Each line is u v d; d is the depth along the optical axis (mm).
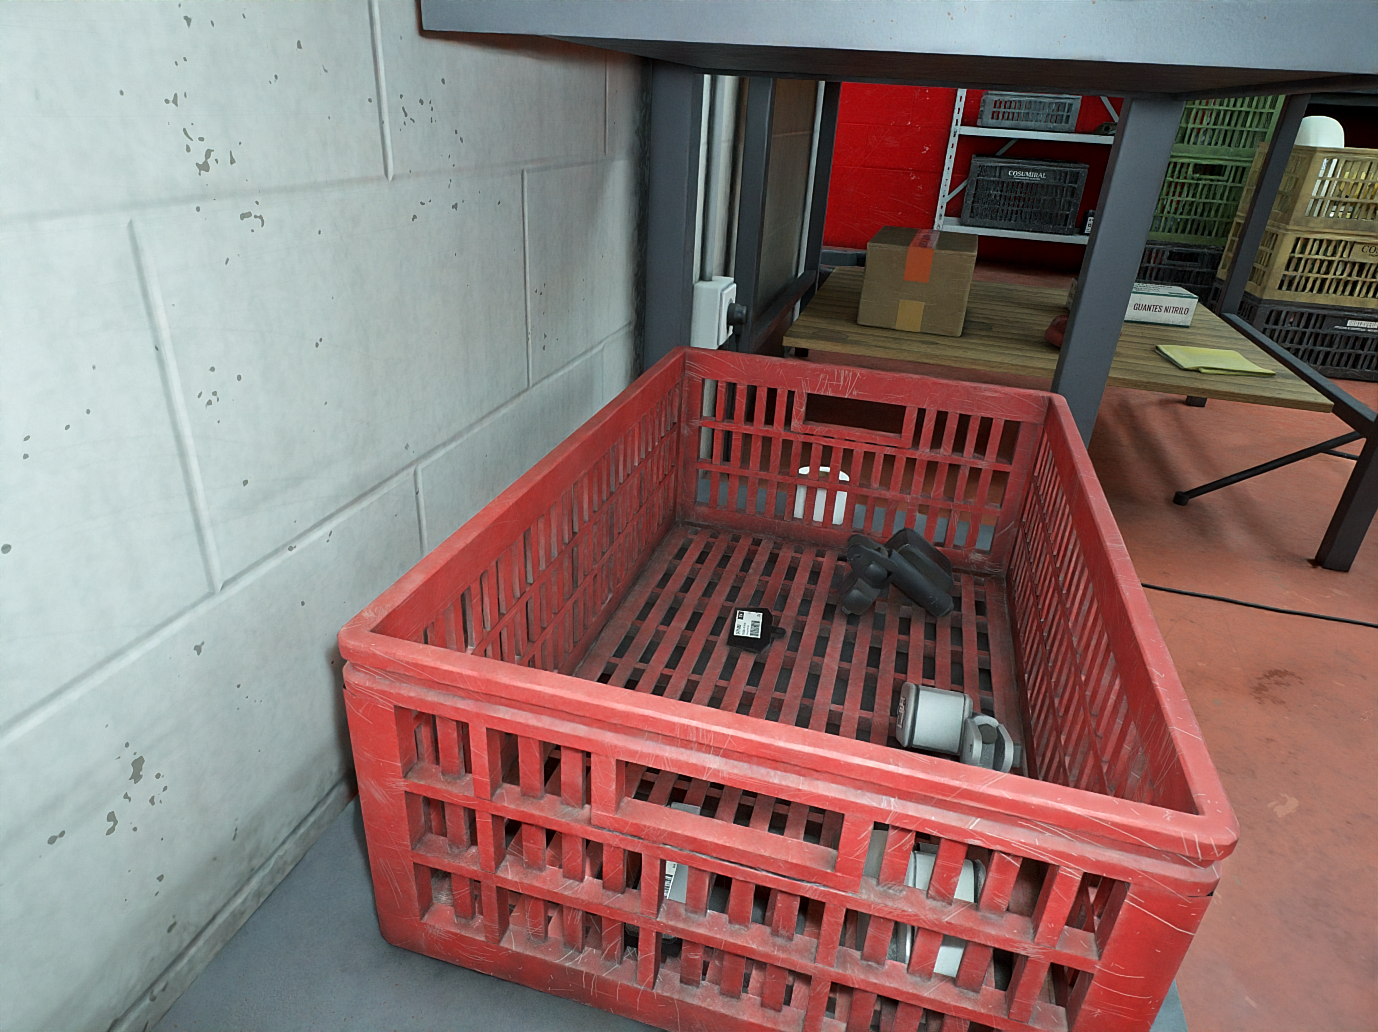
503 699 394
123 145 371
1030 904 537
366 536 596
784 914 410
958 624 849
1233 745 1021
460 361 681
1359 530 1414
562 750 404
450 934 475
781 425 918
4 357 337
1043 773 610
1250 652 1207
